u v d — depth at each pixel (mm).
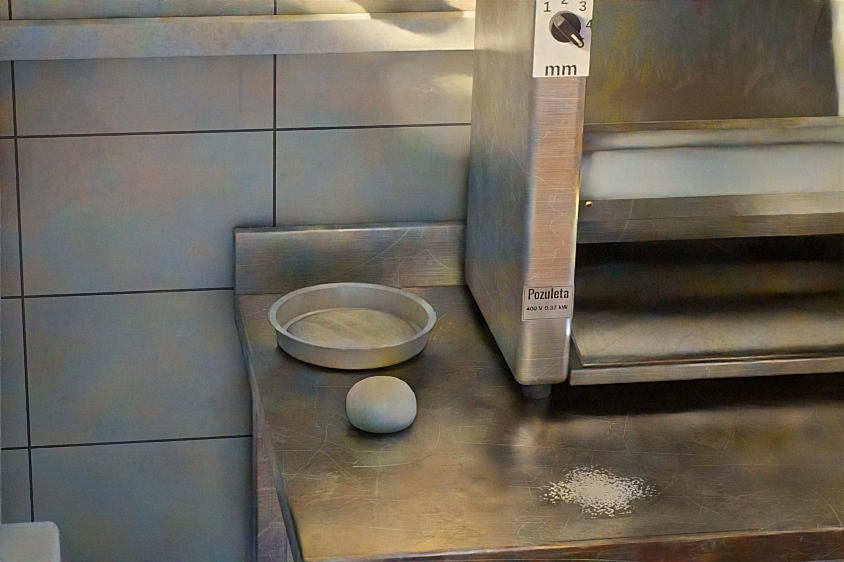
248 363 2480
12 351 2619
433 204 2641
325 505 2138
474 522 2115
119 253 2595
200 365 2669
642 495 2176
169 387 2674
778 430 2321
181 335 2650
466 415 2333
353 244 2619
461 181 2636
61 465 2688
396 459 2233
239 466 2732
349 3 2527
